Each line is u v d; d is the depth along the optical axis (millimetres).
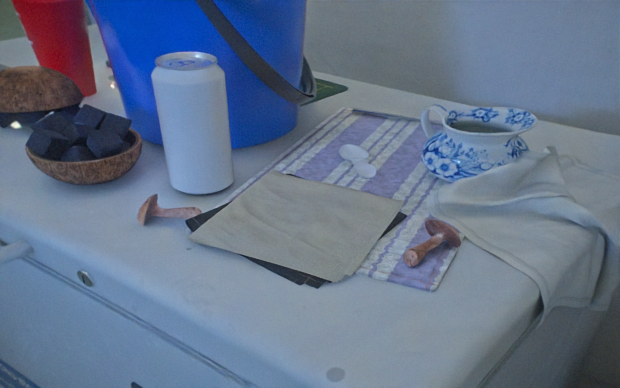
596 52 886
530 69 951
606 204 646
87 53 895
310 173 703
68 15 844
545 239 589
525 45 938
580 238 595
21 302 750
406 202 645
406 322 486
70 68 887
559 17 892
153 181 693
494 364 507
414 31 1034
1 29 4126
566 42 902
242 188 671
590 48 888
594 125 937
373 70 1121
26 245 624
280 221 596
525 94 975
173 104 593
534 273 542
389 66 1096
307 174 701
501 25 944
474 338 473
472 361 460
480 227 602
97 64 1063
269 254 549
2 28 4148
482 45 976
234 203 621
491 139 635
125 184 686
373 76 1127
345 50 1136
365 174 697
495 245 579
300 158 738
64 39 859
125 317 593
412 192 664
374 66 1115
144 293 534
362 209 617
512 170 640
